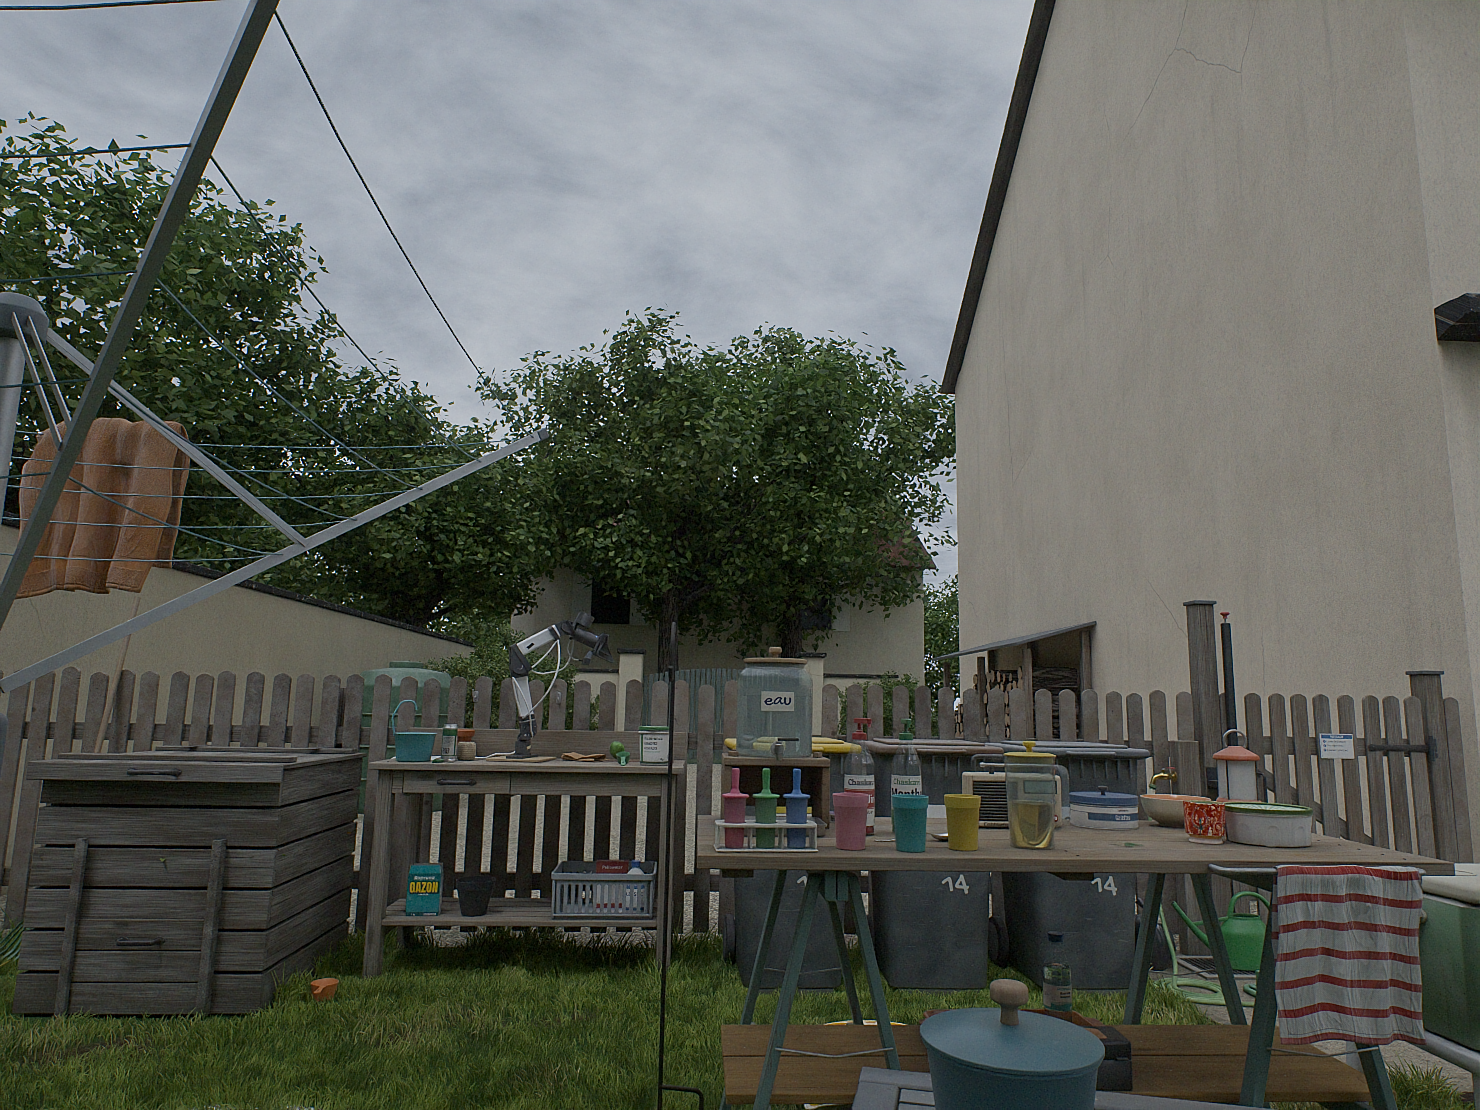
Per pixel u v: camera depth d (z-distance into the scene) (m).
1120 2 8.479
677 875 4.104
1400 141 4.990
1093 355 8.859
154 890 3.116
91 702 4.075
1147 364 7.774
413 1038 2.916
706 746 4.198
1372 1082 1.830
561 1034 2.905
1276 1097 1.862
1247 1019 3.229
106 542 2.497
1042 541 10.048
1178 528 7.197
